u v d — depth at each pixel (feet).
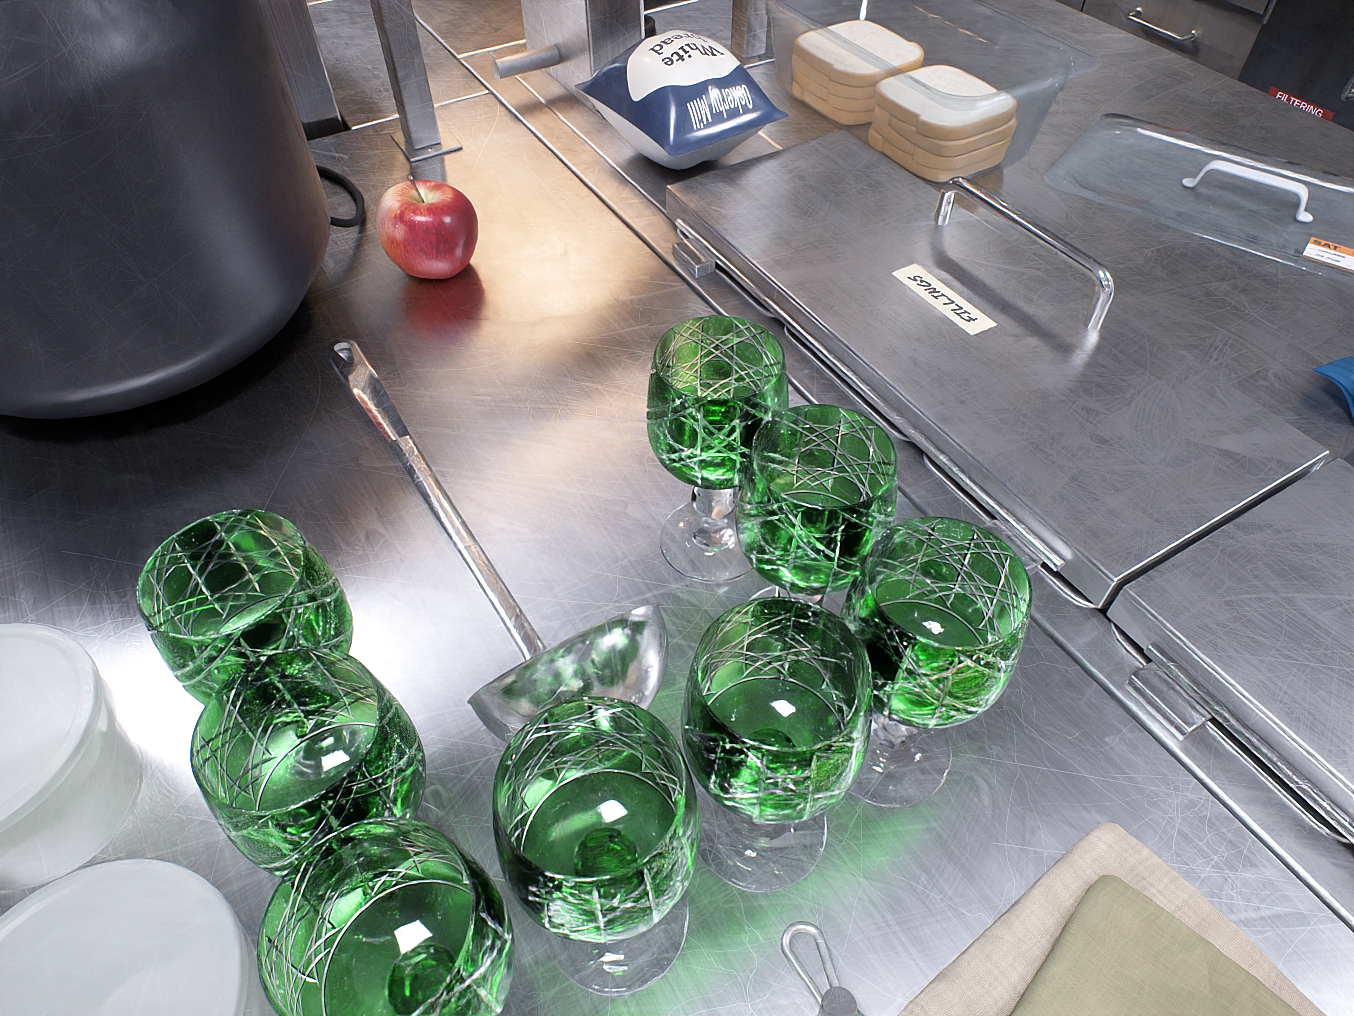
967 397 1.954
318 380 2.178
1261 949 1.330
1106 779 1.503
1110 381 1.984
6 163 1.544
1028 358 2.037
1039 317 2.134
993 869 1.409
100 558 1.827
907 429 1.964
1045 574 1.775
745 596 1.752
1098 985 1.260
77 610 1.744
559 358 2.224
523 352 2.240
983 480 1.844
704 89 2.542
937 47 3.381
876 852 1.428
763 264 2.285
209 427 2.074
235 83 1.806
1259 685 1.491
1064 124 2.982
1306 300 2.350
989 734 1.558
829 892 1.389
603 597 1.754
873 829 1.452
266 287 2.026
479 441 2.037
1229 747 1.539
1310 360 2.194
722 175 2.571
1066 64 3.277
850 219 2.417
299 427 2.072
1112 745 1.543
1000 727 1.567
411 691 1.623
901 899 1.381
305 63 2.866
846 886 1.394
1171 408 1.926
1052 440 1.866
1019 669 1.641
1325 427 2.043
